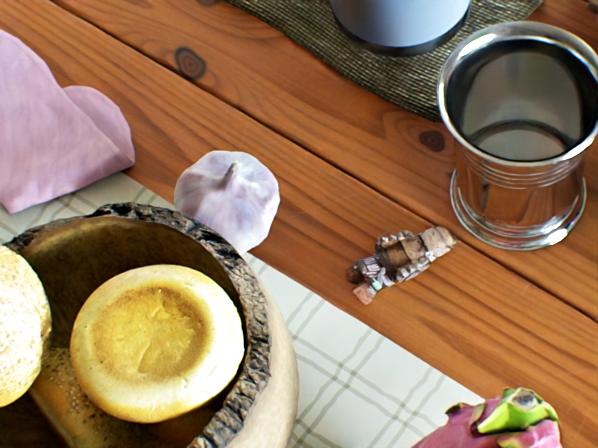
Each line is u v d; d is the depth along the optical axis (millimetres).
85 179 854
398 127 865
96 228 748
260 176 817
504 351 796
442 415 782
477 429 683
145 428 780
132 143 876
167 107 885
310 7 905
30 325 688
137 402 676
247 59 896
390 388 791
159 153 871
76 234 750
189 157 868
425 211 839
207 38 905
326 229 839
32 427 777
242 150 867
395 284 820
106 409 682
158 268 699
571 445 769
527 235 816
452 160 852
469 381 790
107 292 696
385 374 795
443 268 822
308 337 809
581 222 827
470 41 768
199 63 897
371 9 836
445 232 806
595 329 797
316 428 783
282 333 720
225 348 679
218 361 678
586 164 843
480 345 799
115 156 855
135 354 684
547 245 820
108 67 902
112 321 690
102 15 920
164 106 885
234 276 709
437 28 856
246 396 682
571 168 765
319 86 882
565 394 782
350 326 809
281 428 713
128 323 690
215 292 691
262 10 907
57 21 921
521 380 788
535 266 817
